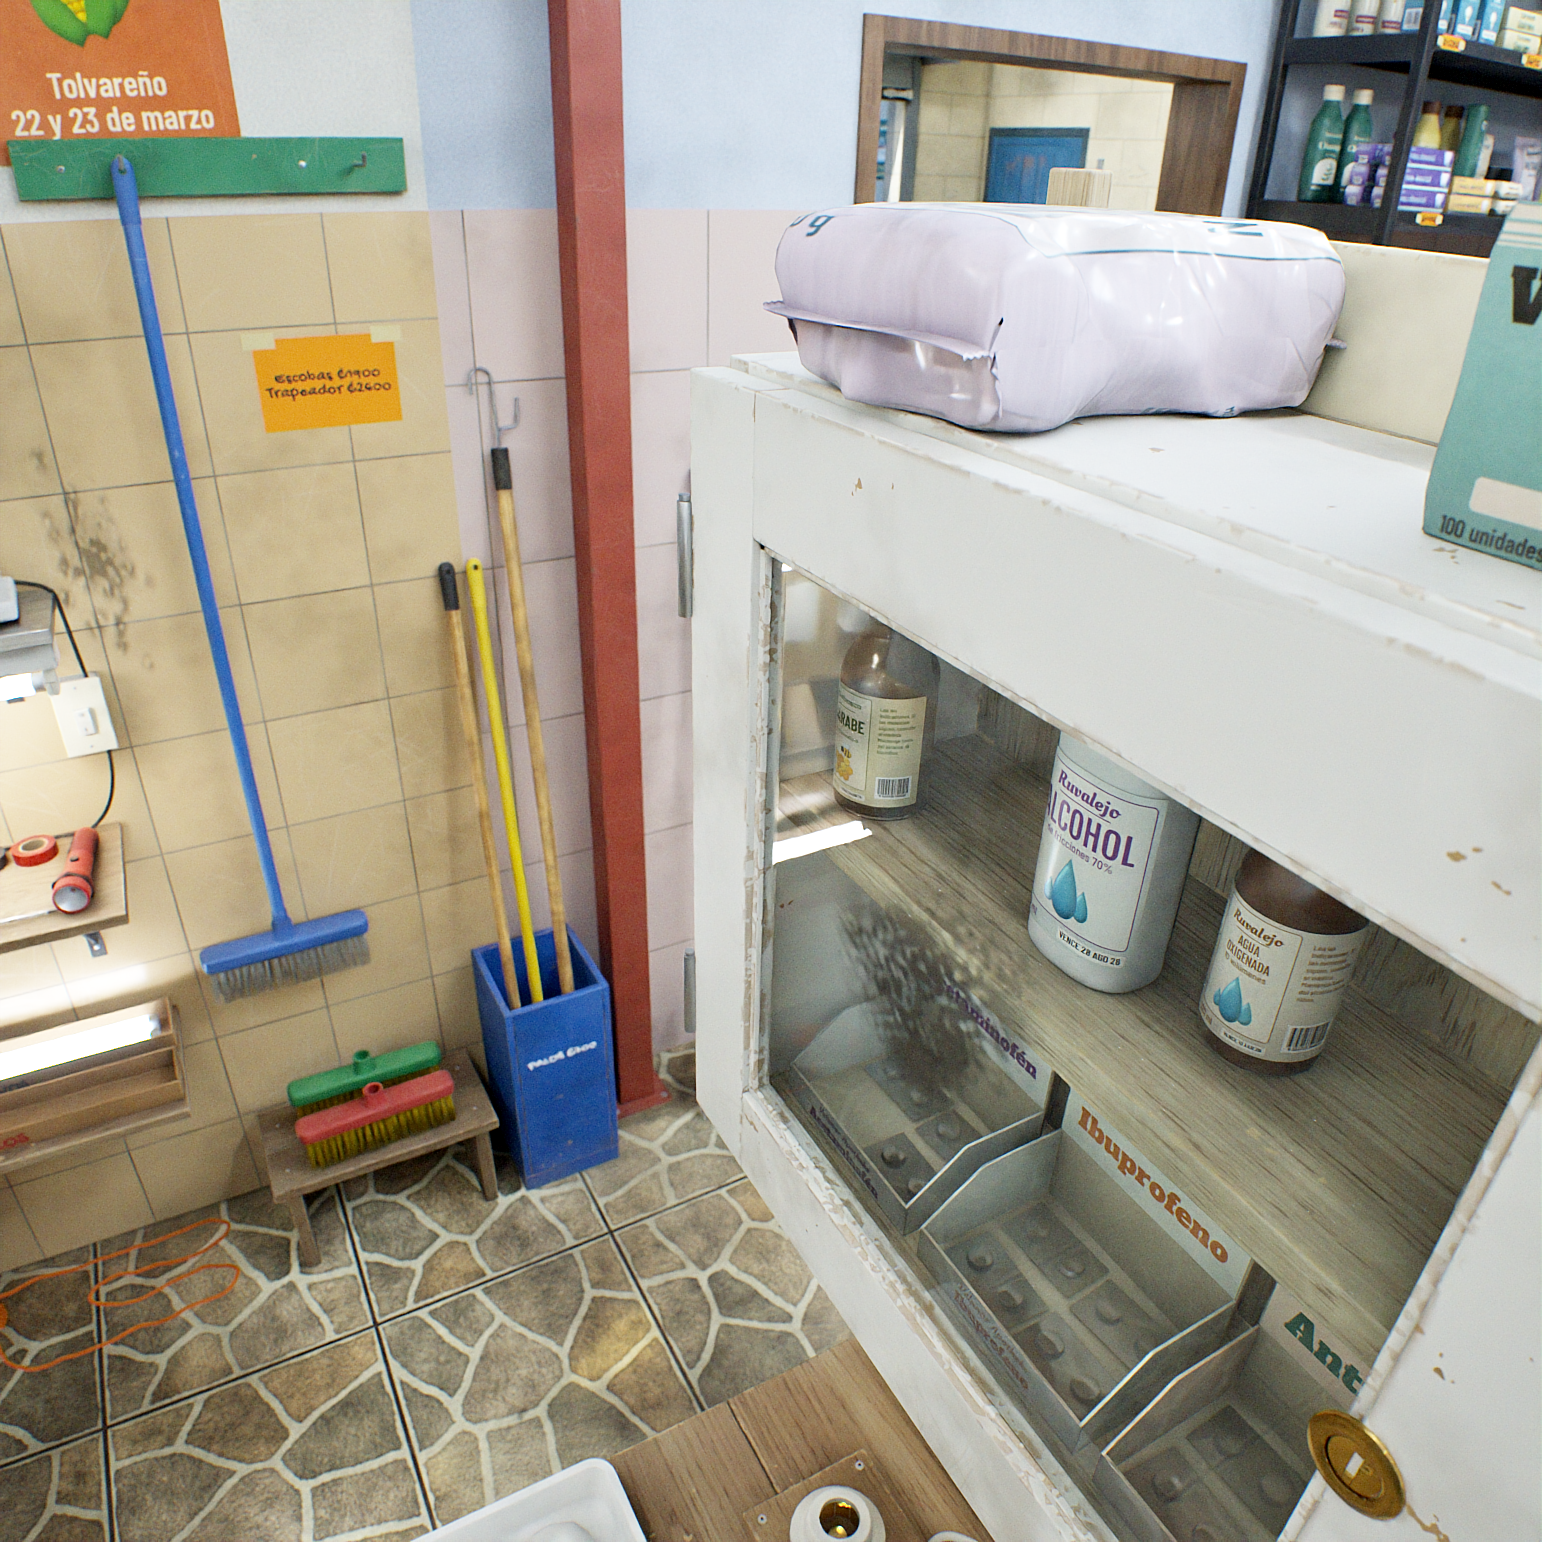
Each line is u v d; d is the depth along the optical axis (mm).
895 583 376
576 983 2226
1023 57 1911
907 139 5643
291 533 1675
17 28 1248
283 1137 2020
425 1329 1928
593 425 1710
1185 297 365
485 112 1549
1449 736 216
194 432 1548
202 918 1876
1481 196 2167
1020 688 330
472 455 1758
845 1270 541
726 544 482
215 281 1478
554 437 1810
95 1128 1661
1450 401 370
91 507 1524
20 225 1341
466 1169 2246
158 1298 1952
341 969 2055
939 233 330
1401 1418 259
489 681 1889
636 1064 2373
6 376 1405
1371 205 2078
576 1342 1919
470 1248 2081
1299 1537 298
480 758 1923
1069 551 300
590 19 1451
